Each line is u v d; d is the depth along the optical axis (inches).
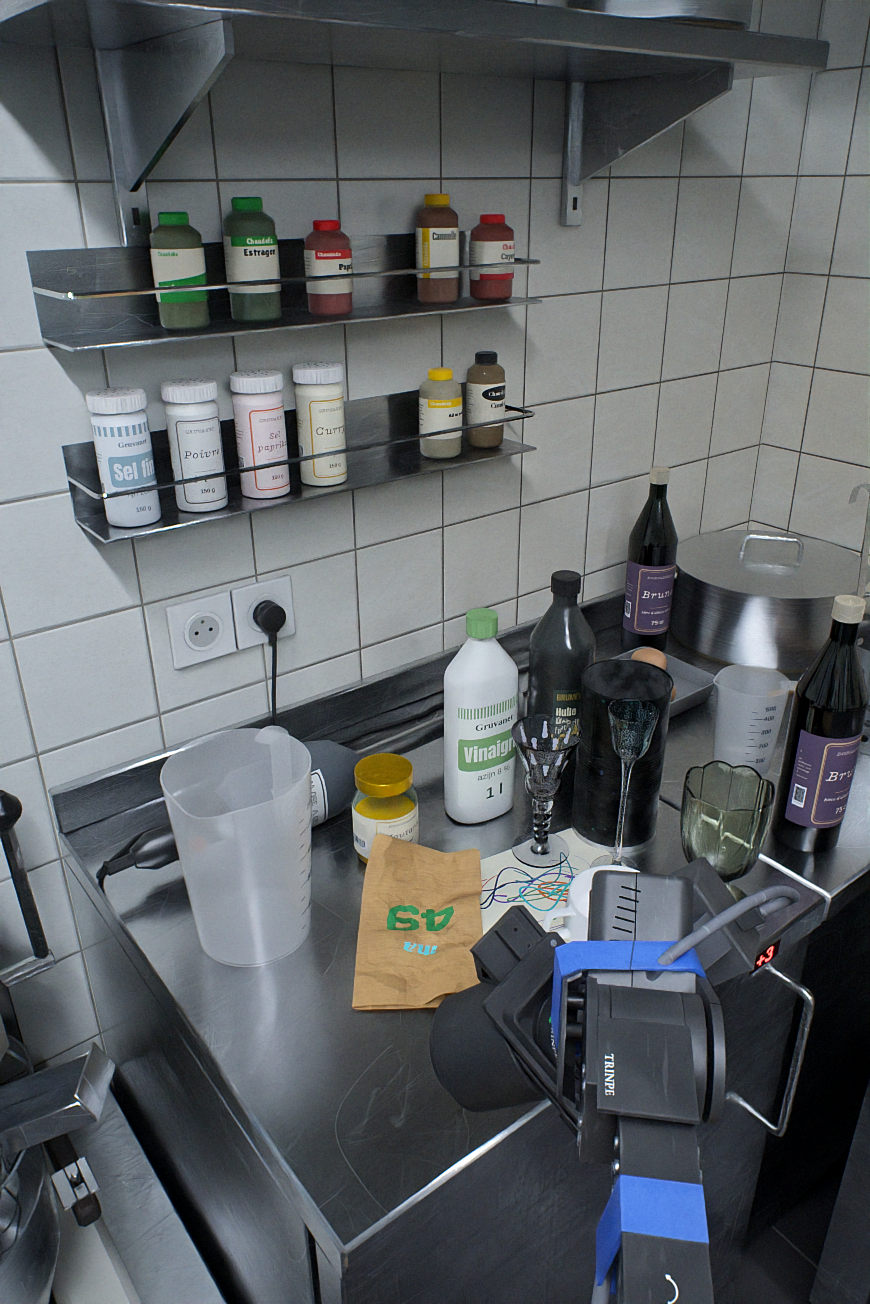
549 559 60.40
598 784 42.10
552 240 51.71
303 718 51.15
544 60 39.29
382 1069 32.78
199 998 35.70
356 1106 31.48
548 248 51.73
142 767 46.06
